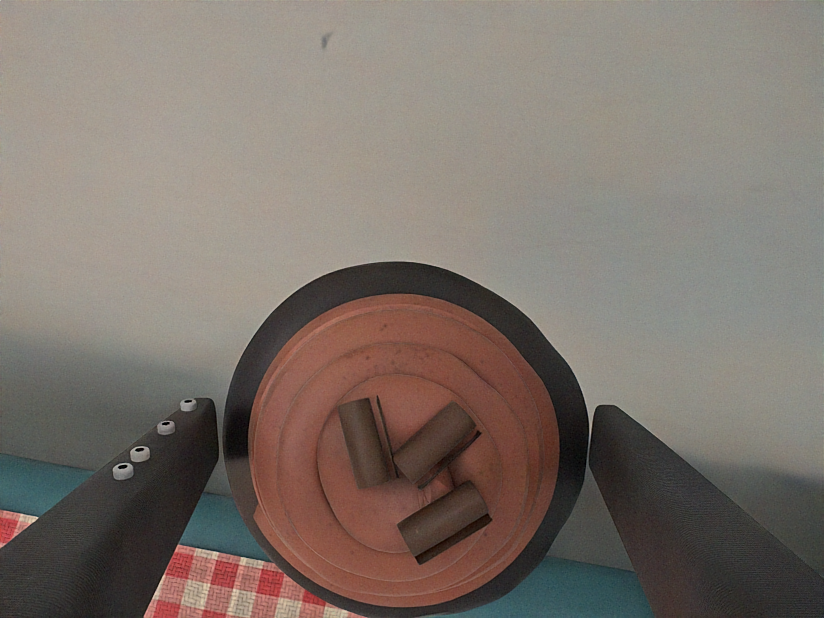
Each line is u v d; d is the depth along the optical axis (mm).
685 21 109
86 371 391
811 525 428
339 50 128
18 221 221
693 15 107
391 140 149
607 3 108
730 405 260
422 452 98
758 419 269
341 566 106
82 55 141
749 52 112
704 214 154
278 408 111
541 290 201
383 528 101
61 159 181
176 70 141
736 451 313
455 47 122
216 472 678
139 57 139
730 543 82
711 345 215
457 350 111
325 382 107
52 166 185
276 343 124
